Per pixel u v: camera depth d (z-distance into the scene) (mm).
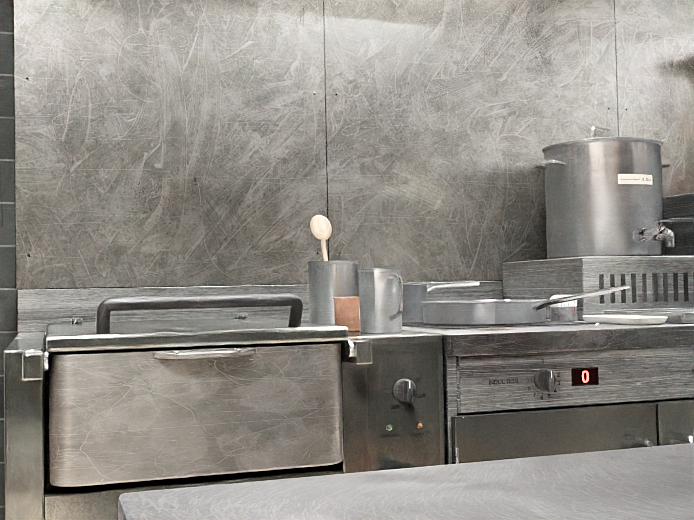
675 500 361
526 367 1718
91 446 1421
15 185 2128
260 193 2314
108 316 1443
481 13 2533
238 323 1779
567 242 2285
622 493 375
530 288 2354
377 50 2430
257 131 2317
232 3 2309
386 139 2428
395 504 364
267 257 2313
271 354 1518
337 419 1556
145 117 2229
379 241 2411
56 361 1419
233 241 2287
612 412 1763
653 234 2155
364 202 2402
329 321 1998
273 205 2323
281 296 1522
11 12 2144
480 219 2508
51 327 1766
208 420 1481
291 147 2344
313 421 1537
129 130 2216
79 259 2167
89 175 2182
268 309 2290
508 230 2534
